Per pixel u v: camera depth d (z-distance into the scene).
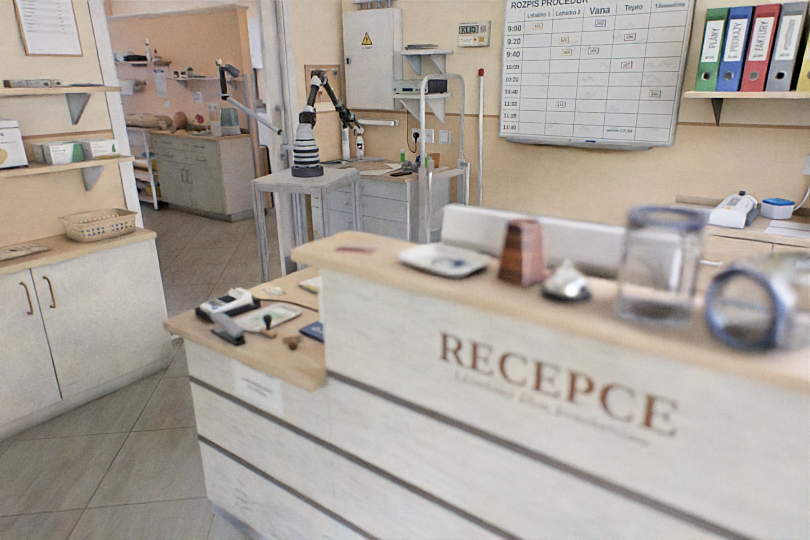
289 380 1.446
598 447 1.026
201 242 5.180
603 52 2.910
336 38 3.829
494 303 0.991
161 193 6.306
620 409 0.980
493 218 1.240
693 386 0.896
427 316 1.181
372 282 1.248
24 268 2.312
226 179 5.645
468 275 1.105
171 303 3.840
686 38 2.679
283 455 1.650
